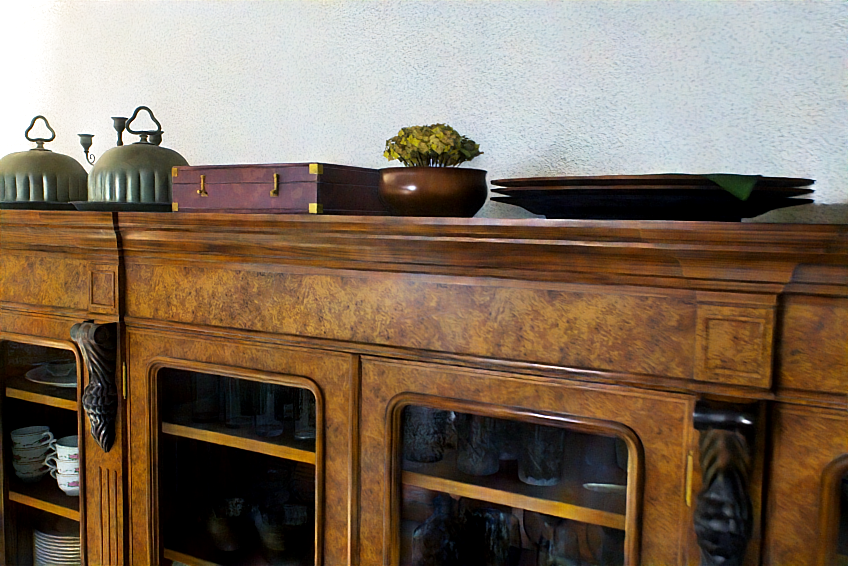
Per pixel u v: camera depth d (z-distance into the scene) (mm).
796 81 1333
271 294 1336
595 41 1499
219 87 1980
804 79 1327
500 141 1610
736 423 915
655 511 1034
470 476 1259
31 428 1961
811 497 954
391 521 1240
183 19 2026
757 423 911
